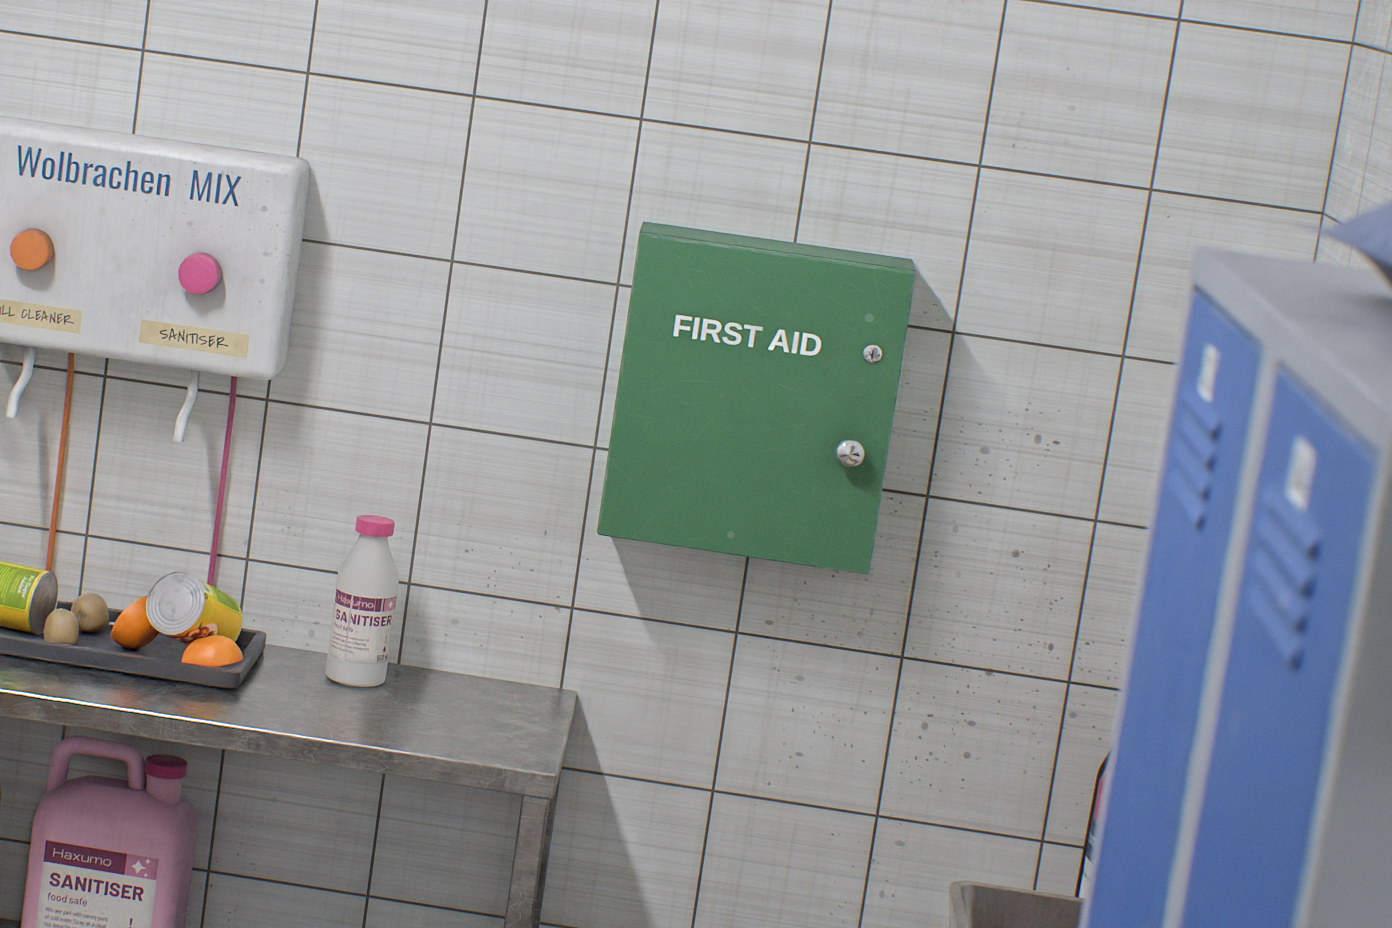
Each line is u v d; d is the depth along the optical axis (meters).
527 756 3.594
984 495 3.833
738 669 3.891
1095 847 1.871
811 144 3.792
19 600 3.790
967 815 3.891
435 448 3.887
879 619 3.866
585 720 3.918
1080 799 3.875
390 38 3.820
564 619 3.902
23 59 3.865
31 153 3.767
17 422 3.930
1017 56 3.755
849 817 3.905
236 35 3.837
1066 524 3.829
